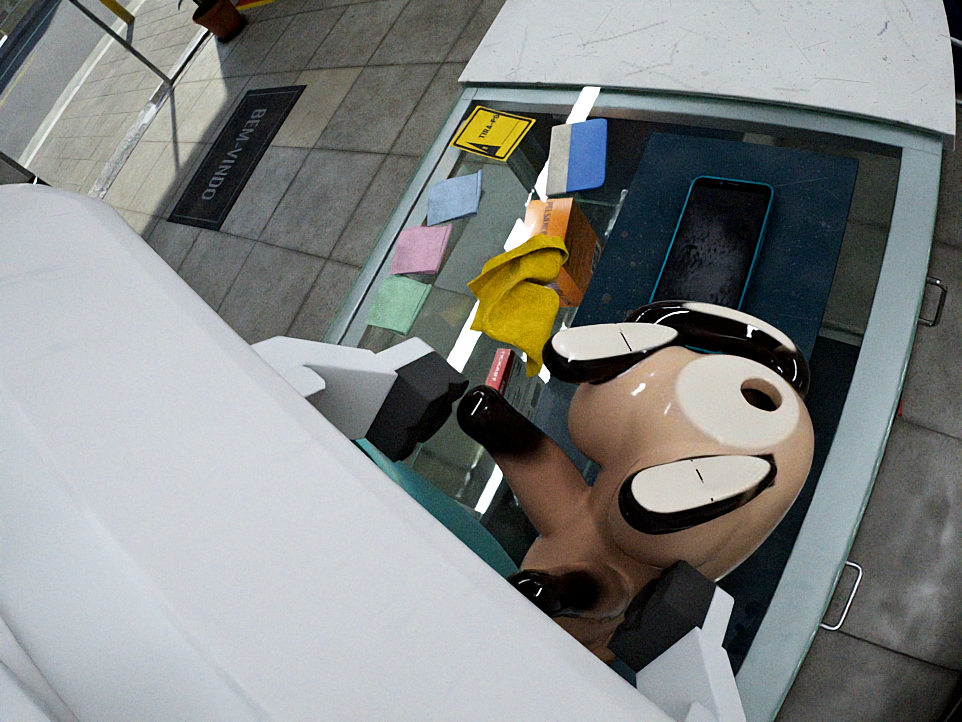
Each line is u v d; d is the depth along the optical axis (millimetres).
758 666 392
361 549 78
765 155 532
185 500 72
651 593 125
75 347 81
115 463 71
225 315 2458
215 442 81
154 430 77
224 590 66
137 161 3582
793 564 409
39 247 91
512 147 688
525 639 78
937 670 938
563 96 697
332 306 2169
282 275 2375
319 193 2471
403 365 129
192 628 61
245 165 2850
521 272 566
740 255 499
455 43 2456
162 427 78
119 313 89
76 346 81
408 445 133
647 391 130
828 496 415
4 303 80
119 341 85
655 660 113
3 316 78
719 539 119
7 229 89
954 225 1257
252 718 59
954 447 1103
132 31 5079
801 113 541
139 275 98
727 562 131
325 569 74
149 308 93
